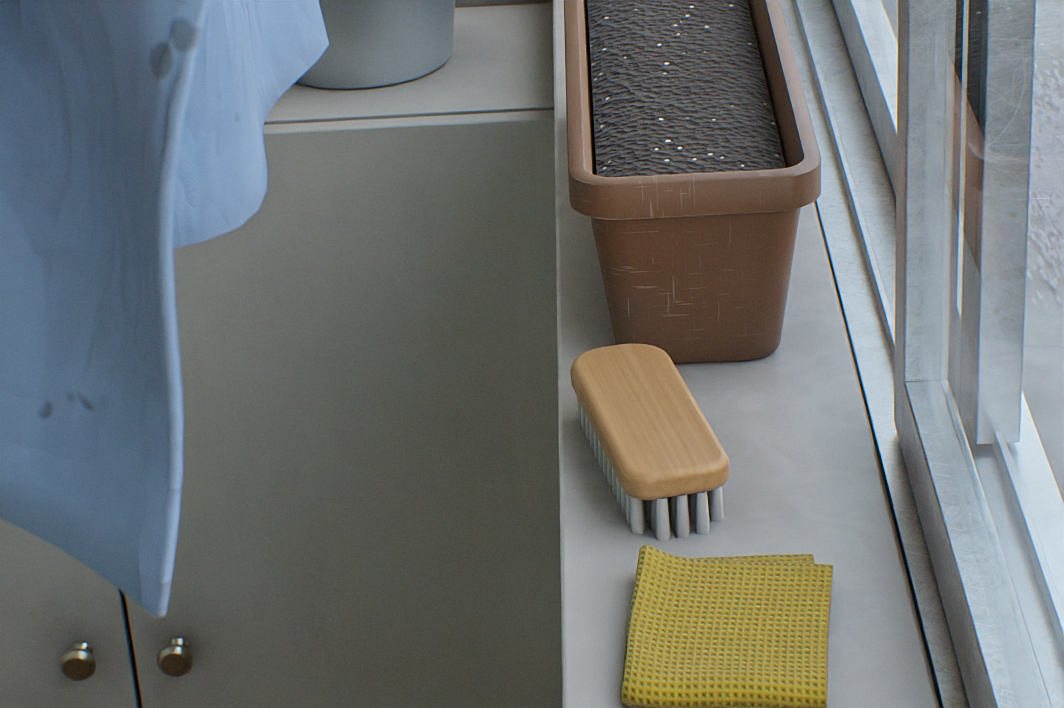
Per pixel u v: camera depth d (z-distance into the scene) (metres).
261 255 1.984
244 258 1.985
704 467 1.239
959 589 1.128
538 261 1.986
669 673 1.126
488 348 2.021
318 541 2.104
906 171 1.250
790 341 1.444
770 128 1.467
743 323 1.408
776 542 1.246
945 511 1.182
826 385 1.393
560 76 1.857
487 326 2.012
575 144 1.402
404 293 1.999
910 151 1.244
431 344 2.019
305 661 2.159
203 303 2.003
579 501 1.293
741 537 1.252
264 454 2.066
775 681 1.114
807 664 1.125
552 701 2.176
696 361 1.423
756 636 1.150
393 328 2.013
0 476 0.554
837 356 1.424
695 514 1.256
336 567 2.115
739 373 1.412
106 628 2.144
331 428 2.055
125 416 0.530
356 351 2.023
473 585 2.123
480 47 2.077
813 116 1.773
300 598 2.129
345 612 2.136
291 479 2.077
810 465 1.313
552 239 1.977
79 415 0.540
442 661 2.158
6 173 0.524
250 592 2.127
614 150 1.443
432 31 2.006
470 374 2.032
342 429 2.055
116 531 0.539
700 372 1.416
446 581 2.121
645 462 1.245
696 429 1.273
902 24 1.232
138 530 0.532
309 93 2.003
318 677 2.166
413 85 2.005
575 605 1.204
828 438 1.338
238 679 2.167
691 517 1.265
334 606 2.133
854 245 1.573
